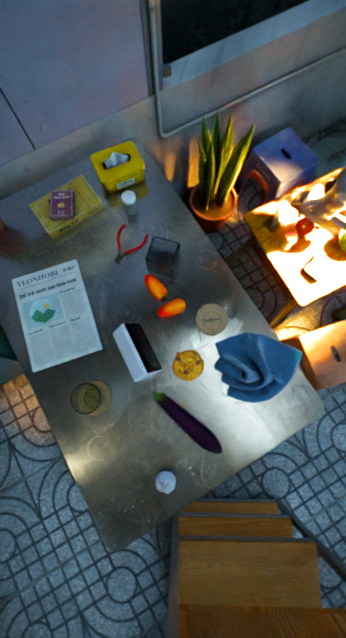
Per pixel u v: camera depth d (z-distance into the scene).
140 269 0.960
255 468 1.494
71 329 0.909
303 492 1.466
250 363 0.879
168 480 0.776
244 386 0.834
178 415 0.813
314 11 1.226
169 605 0.694
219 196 1.576
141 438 0.838
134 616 1.351
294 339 1.408
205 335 0.906
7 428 1.550
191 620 0.644
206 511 1.393
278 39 1.202
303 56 1.347
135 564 1.400
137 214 1.008
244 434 0.838
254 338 0.891
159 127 1.256
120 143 1.078
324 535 1.421
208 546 1.003
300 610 0.682
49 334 0.906
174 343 0.901
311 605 0.961
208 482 0.809
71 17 0.808
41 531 1.436
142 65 1.014
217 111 1.234
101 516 0.792
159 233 0.990
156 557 1.406
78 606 1.362
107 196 1.026
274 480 1.480
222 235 1.804
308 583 0.975
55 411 0.857
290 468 1.492
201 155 1.289
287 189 1.602
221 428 0.842
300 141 1.571
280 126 1.707
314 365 1.336
